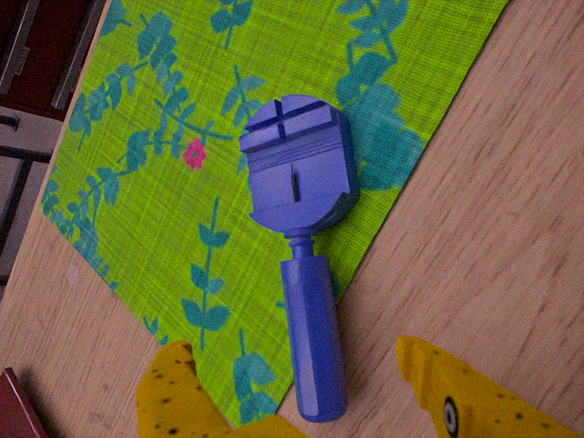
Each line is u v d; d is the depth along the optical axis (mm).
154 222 245
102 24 286
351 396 177
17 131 2215
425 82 165
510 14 152
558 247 141
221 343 213
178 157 237
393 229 171
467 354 154
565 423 137
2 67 1122
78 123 292
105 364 265
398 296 168
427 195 164
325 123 168
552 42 145
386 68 174
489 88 155
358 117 180
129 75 265
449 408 83
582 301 136
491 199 152
